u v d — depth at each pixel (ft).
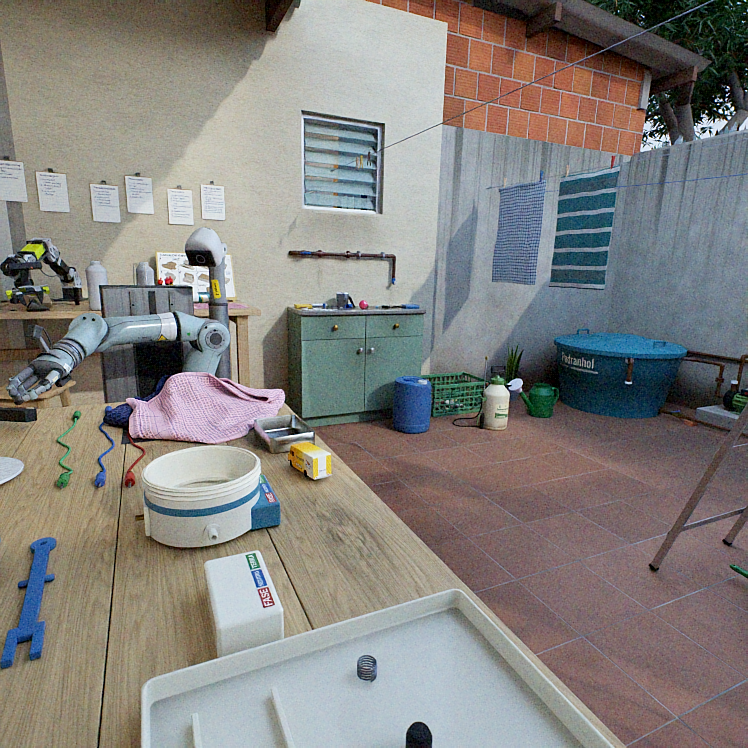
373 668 1.129
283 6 8.787
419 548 1.693
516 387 11.628
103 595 1.417
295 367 10.806
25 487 2.065
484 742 0.998
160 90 9.189
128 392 4.352
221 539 1.659
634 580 5.837
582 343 12.524
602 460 9.515
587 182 9.772
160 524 1.634
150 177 9.406
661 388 12.193
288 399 11.561
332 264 11.304
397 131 11.274
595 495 8.020
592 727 0.976
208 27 9.295
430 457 9.429
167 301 4.380
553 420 11.964
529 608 5.305
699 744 3.830
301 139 10.586
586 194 9.814
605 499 7.889
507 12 12.141
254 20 9.589
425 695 1.103
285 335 11.198
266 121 10.067
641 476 8.815
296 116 10.289
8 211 8.633
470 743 0.995
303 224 10.830
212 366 4.064
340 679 1.139
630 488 8.316
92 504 1.937
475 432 10.936
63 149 8.769
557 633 4.951
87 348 3.404
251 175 10.167
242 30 9.540
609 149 14.135
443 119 11.786
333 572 1.549
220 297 4.374
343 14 10.248
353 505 1.983
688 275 13.136
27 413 2.648
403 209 11.749
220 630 1.167
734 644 4.873
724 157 12.139
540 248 13.730
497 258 12.417
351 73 10.570
